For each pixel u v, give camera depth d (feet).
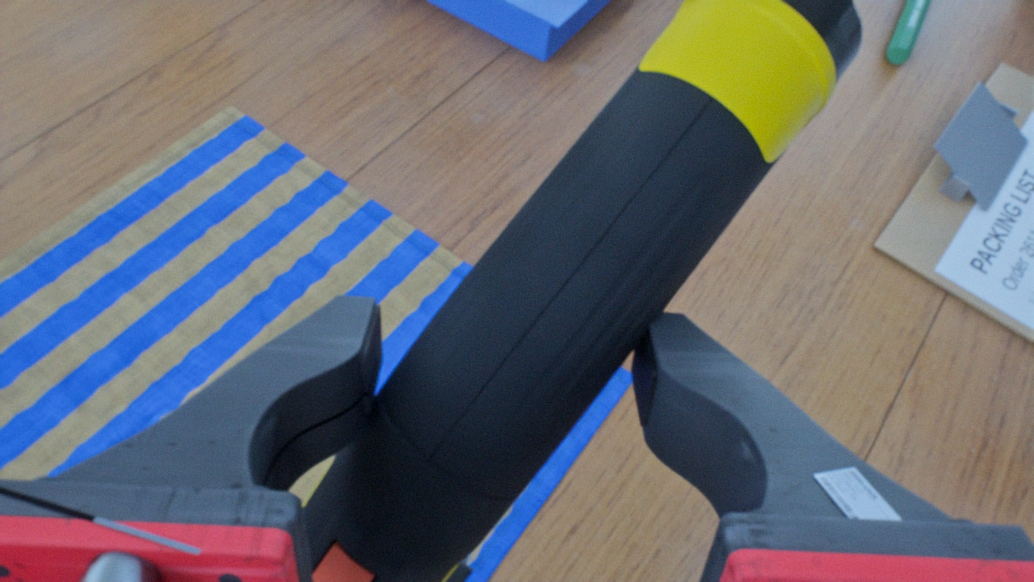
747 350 1.323
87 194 1.393
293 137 1.512
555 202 0.507
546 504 1.143
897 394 1.302
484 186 1.482
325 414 0.473
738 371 0.481
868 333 1.363
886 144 1.641
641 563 1.106
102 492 0.326
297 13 1.722
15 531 0.308
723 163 0.507
